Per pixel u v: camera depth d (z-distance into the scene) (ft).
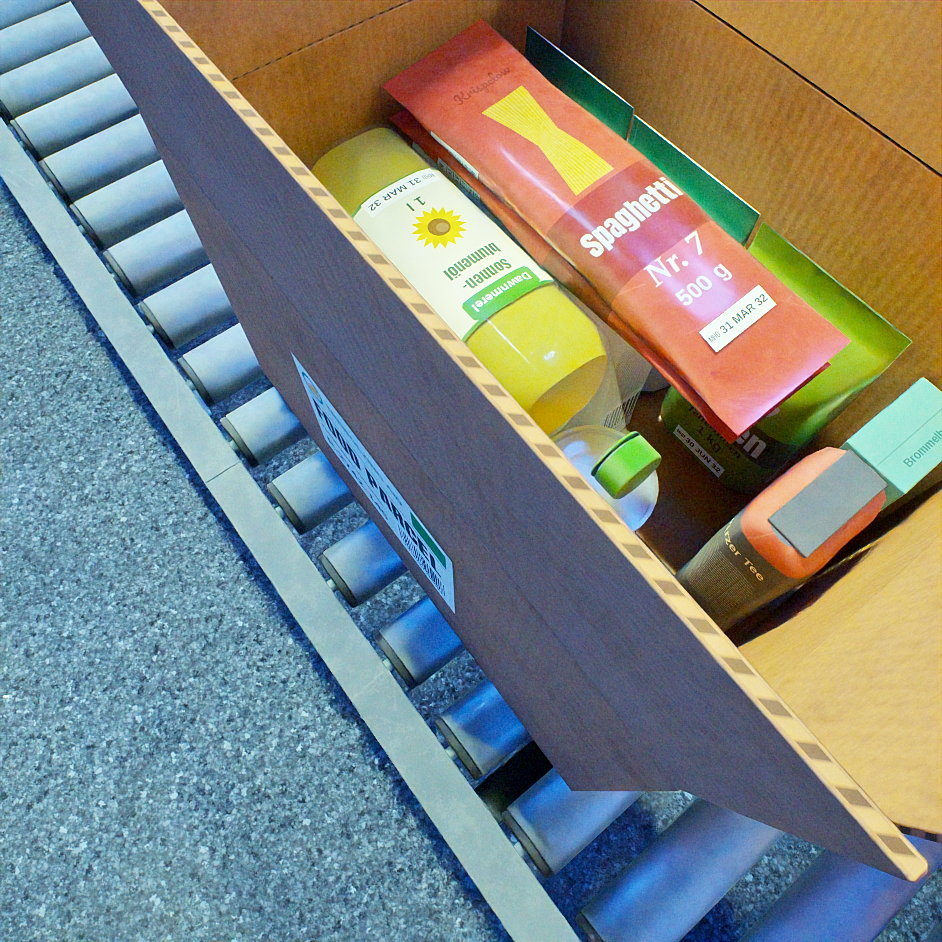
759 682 0.305
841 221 1.298
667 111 1.495
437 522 1.004
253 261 1.059
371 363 0.673
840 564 1.426
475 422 0.430
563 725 1.083
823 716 0.626
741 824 1.434
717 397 1.125
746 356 1.127
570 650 0.768
